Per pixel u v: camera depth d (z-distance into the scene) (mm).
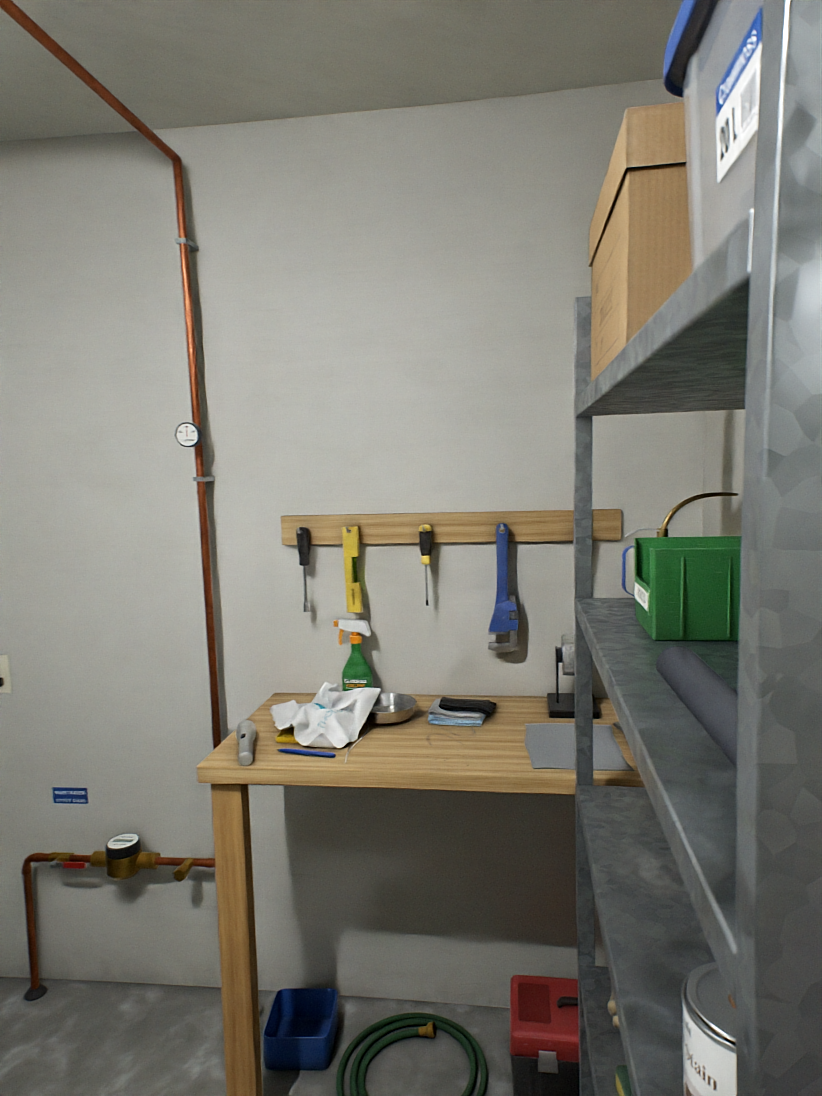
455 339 1851
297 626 2004
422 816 2023
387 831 2042
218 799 1571
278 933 2127
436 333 1856
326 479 1942
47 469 2047
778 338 295
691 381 745
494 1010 2048
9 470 2063
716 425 1690
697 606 952
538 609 1907
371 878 2066
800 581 305
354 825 2054
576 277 1794
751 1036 338
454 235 1821
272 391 1933
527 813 1980
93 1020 2071
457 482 1895
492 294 1826
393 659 1978
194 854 2133
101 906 2195
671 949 887
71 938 2222
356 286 1869
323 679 2013
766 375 299
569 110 1751
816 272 290
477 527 1885
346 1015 2046
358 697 1699
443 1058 1893
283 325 1907
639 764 627
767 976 328
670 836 504
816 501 301
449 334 1852
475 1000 2068
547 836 1980
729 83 524
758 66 467
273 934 2129
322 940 2110
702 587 948
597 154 1754
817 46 281
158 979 2198
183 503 2005
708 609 951
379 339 1877
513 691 1944
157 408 1982
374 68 1629
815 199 287
